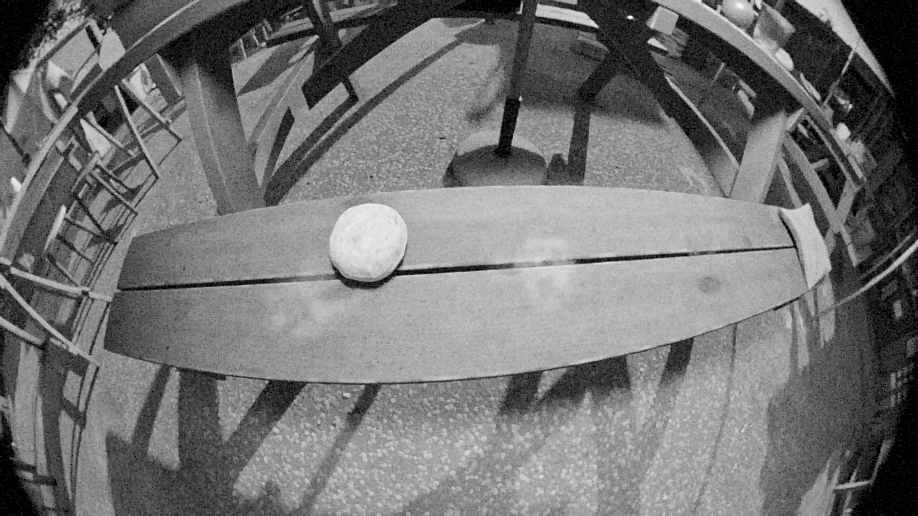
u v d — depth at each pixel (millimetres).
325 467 566
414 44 1513
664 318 290
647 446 569
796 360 598
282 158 1027
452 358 276
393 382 268
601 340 281
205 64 252
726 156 530
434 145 1030
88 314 679
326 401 642
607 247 333
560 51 1537
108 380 566
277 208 360
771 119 315
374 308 298
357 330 288
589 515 499
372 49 534
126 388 572
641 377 658
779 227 369
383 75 1306
